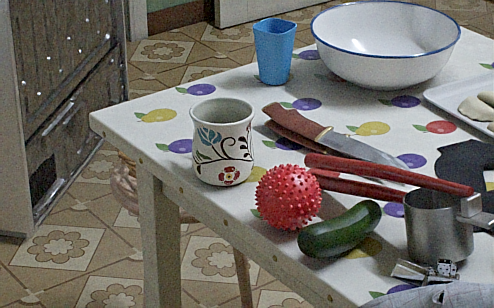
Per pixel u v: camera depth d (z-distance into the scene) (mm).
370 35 1971
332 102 1805
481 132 1709
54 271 2715
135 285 2662
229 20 4085
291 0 4217
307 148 1666
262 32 1813
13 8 2555
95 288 2651
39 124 2777
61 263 2746
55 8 2804
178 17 4085
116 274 2703
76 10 2944
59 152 2934
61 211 2963
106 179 3114
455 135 1701
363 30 1970
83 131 3046
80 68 3013
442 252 1361
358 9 1961
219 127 1507
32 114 2755
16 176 2718
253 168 1612
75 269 2722
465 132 1709
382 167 1435
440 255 1363
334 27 1942
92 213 2954
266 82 1860
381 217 1455
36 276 2697
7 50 2554
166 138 1696
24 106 2676
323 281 1364
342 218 1405
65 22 2866
